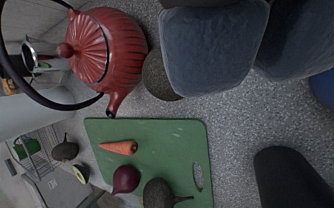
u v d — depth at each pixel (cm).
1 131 25.8
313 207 9.5
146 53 19.9
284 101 16.7
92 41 15.9
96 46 16.0
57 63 30.1
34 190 182.1
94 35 15.7
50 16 29.5
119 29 16.4
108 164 39.6
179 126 24.1
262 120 18.6
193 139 23.5
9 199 193.7
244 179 22.3
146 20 22.4
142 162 31.8
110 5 24.8
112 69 17.3
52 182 204.6
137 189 36.2
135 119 28.9
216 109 21.2
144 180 33.5
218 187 25.2
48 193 198.3
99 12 16.5
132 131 30.3
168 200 24.1
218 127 21.9
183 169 26.5
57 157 41.7
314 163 16.9
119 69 17.6
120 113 32.0
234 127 20.7
